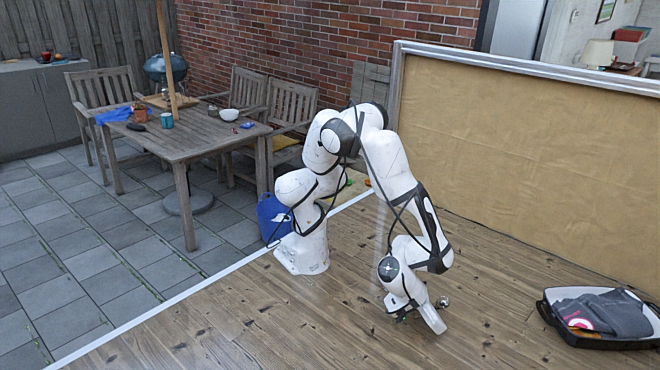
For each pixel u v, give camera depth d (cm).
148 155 387.4
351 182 352.7
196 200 341.0
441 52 163.5
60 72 414.9
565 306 130.2
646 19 587.1
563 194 154.2
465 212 185.1
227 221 326.6
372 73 342.4
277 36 416.2
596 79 131.8
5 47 414.1
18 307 242.1
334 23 362.4
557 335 128.0
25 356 212.8
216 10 469.3
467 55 156.7
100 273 269.7
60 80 417.2
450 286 146.4
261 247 298.2
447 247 112.6
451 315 134.3
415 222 182.1
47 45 440.6
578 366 118.2
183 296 139.4
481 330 129.1
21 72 391.5
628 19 554.6
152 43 518.9
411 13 310.6
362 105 114.6
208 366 115.3
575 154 146.9
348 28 354.1
